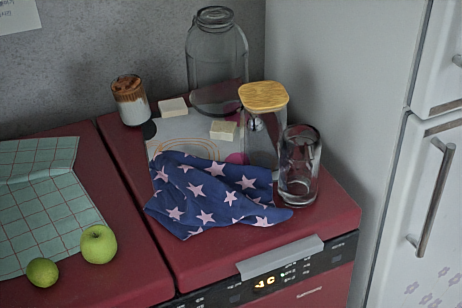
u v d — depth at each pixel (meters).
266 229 1.335
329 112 1.579
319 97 1.602
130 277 1.237
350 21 1.360
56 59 1.600
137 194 1.419
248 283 1.361
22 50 1.544
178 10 1.668
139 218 1.361
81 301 1.194
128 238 1.315
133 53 1.690
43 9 1.502
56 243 1.300
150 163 1.462
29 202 1.391
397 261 1.563
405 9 1.176
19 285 1.222
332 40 1.455
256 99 1.342
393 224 1.466
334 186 1.437
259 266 1.287
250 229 1.335
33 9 1.489
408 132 1.294
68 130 1.592
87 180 1.450
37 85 1.622
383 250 1.549
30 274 1.186
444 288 1.795
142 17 1.634
